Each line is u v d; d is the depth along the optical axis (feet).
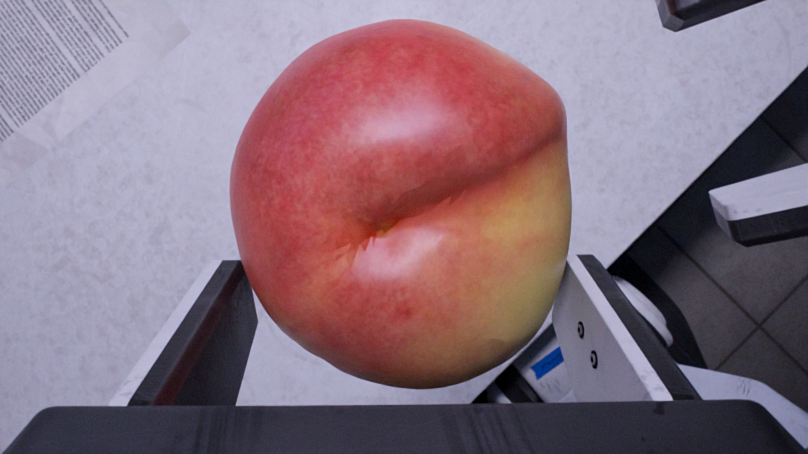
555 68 1.463
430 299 0.320
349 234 0.323
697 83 1.453
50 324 1.529
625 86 1.459
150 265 1.514
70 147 1.509
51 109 1.506
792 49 1.442
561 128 0.362
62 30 1.498
